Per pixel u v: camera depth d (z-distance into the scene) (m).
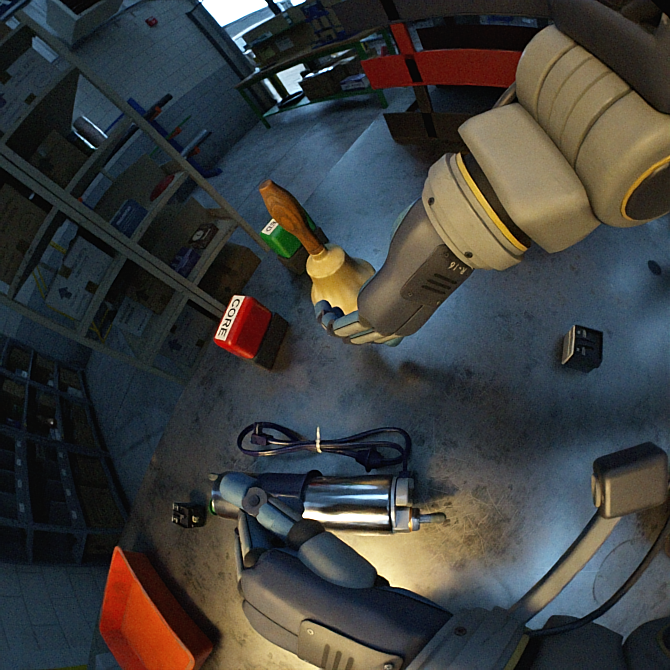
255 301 0.286
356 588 0.080
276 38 2.102
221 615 0.234
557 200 0.070
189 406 0.374
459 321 0.251
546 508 0.158
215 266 1.727
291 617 0.075
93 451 1.963
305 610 0.074
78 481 1.622
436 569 0.179
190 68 2.406
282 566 0.090
